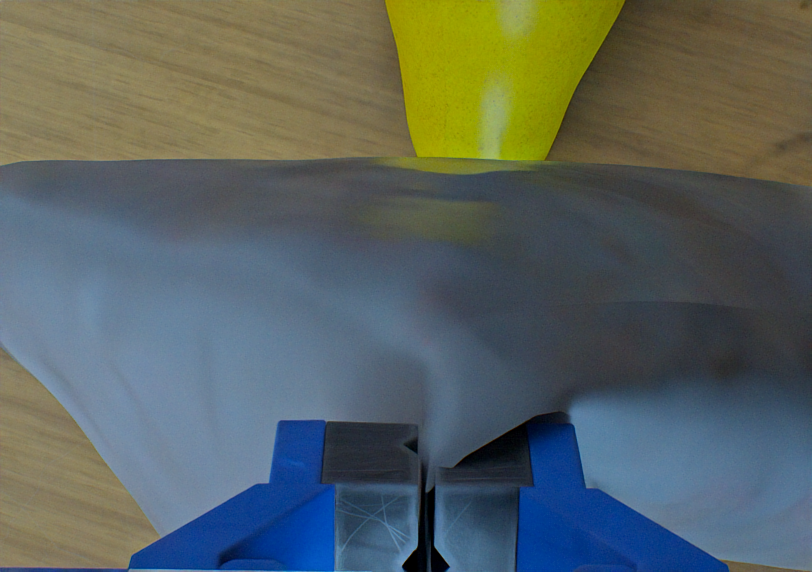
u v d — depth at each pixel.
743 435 0.240
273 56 0.550
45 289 0.254
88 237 0.250
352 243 0.231
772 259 0.283
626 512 0.182
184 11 0.554
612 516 0.181
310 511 0.185
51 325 0.256
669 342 0.232
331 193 0.256
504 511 0.189
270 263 0.230
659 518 0.245
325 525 0.188
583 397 0.204
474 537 0.190
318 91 0.548
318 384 0.220
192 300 0.235
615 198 0.277
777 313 0.266
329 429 0.199
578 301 0.227
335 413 0.219
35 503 0.549
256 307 0.228
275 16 0.551
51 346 0.260
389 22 0.547
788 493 0.259
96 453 0.548
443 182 0.268
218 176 0.265
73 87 0.556
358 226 0.239
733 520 0.254
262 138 0.549
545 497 0.186
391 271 0.222
